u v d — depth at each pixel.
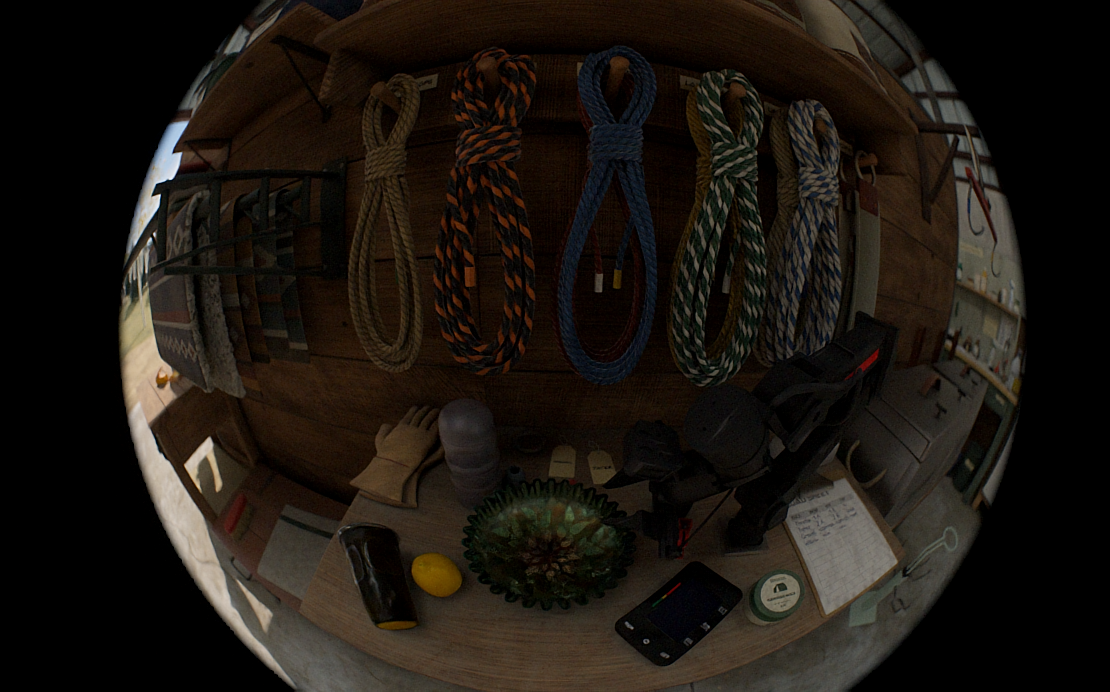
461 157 0.340
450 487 0.474
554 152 0.487
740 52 0.266
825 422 0.288
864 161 0.309
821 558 0.268
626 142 0.317
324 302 0.567
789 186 0.377
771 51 0.229
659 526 0.268
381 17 0.167
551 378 0.630
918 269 0.538
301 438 0.714
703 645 0.200
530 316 0.411
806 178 0.324
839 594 0.184
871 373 0.295
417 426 0.566
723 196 0.344
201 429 0.407
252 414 0.699
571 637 0.236
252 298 0.361
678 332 0.415
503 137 0.331
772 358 0.446
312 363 0.618
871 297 0.383
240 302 0.362
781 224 0.400
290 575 0.346
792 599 0.204
